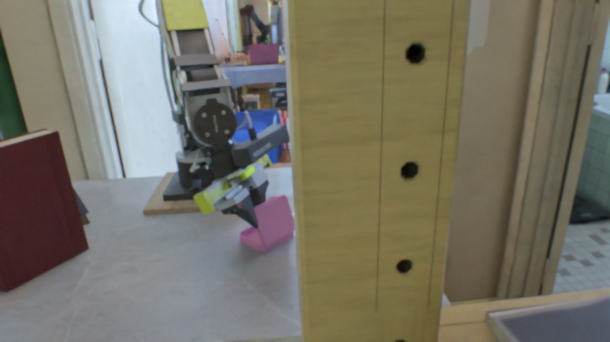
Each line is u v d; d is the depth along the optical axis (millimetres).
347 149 113
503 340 141
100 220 851
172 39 684
